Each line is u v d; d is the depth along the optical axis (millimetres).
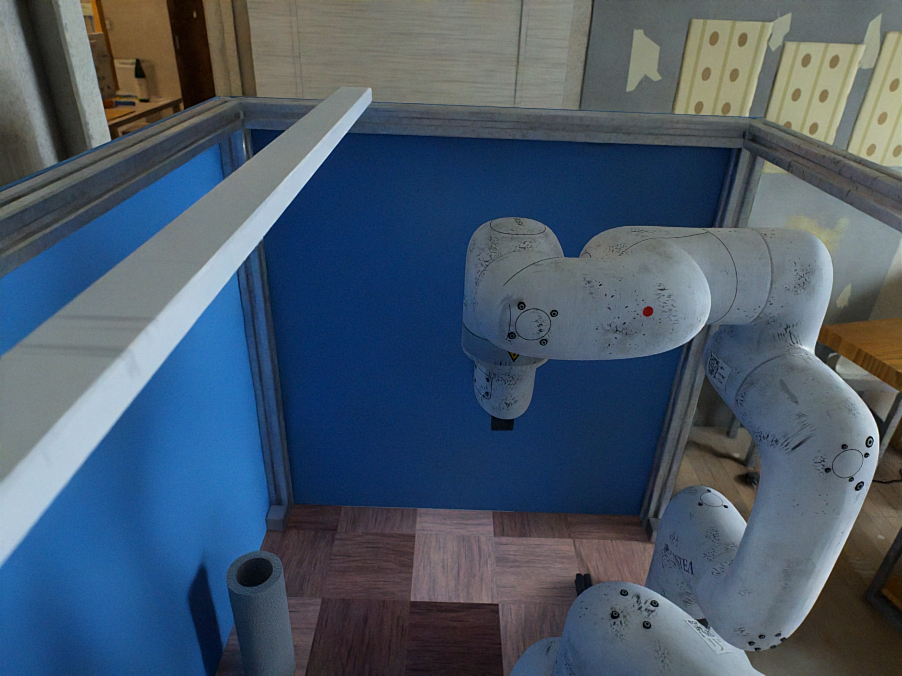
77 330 196
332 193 776
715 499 635
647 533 998
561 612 869
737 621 531
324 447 973
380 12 1705
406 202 781
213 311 721
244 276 800
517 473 996
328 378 911
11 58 718
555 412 937
